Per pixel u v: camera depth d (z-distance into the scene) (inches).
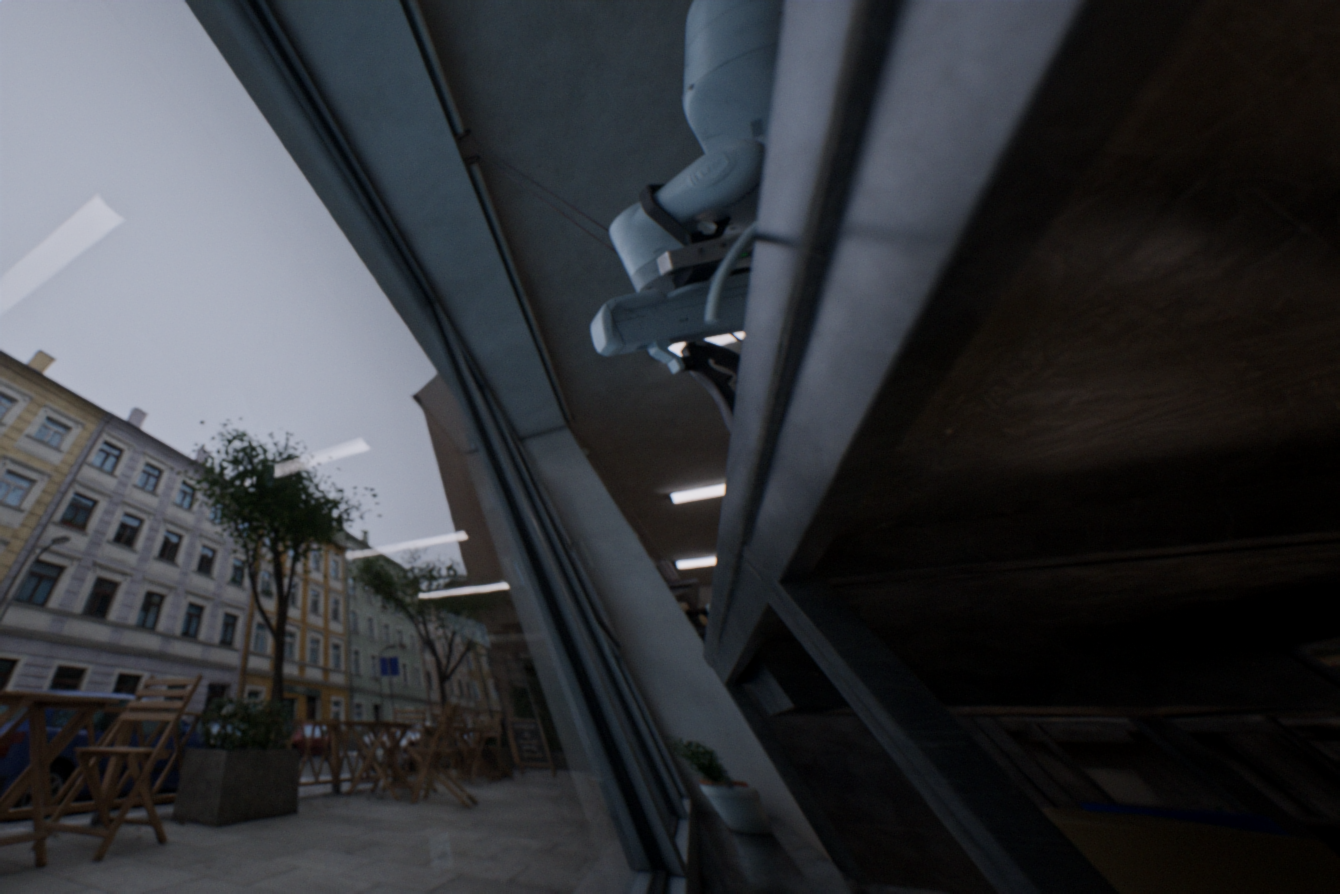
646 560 82.66
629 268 20.77
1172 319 9.08
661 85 57.83
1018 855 12.15
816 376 9.92
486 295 78.84
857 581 17.99
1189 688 26.82
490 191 69.61
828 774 63.96
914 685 14.93
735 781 57.13
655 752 46.93
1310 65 5.73
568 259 79.08
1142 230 7.57
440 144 58.95
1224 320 9.07
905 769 15.51
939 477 14.53
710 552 197.08
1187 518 14.45
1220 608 26.06
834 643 16.50
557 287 84.02
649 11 52.02
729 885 28.03
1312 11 5.32
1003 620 29.74
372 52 51.19
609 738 29.05
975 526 16.78
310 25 49.38
